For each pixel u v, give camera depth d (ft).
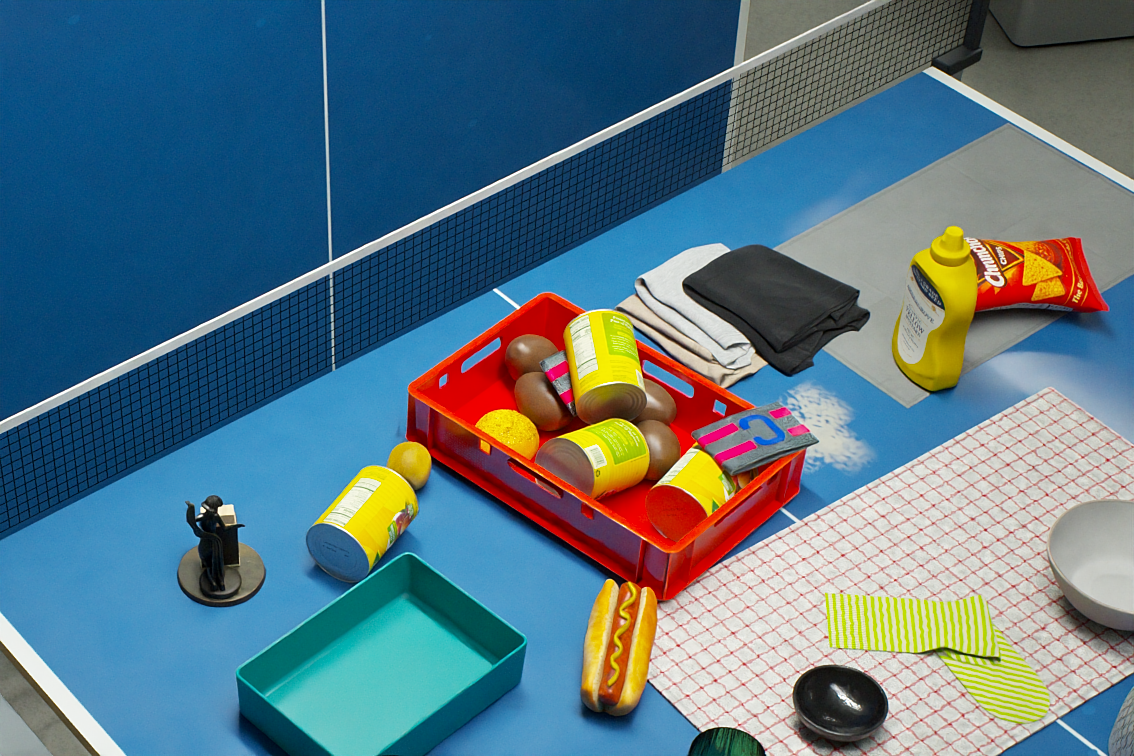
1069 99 13.685
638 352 7.948
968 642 7.130
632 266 8.669
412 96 9.343
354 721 7.030
